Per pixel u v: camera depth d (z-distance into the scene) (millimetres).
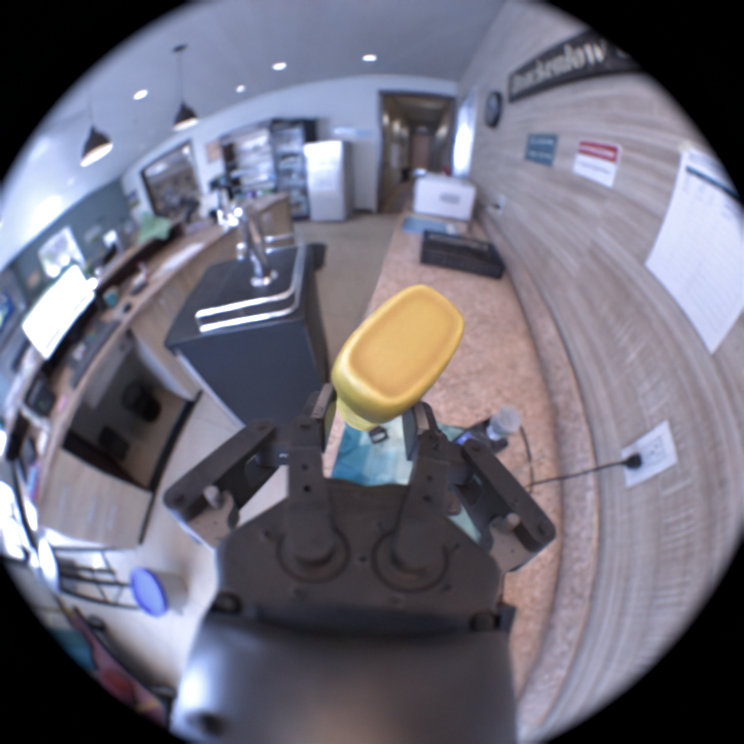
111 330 708
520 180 676
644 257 188
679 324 130
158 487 1100
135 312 815
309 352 846
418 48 742
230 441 84
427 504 63
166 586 601
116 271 988
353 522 62
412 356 101
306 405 123
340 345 1846
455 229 1127
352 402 103
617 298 286
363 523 62
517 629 199
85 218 2226
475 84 893
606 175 212
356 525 61
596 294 355
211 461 72
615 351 298
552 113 283
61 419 419
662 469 134
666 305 155
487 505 77
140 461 1190
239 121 2340
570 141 279
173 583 671
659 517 106
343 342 1864
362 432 471
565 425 419
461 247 988
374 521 63
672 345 149
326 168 2775
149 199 3558
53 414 421
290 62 970
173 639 435
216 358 788
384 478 415
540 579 259
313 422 103
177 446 1304
